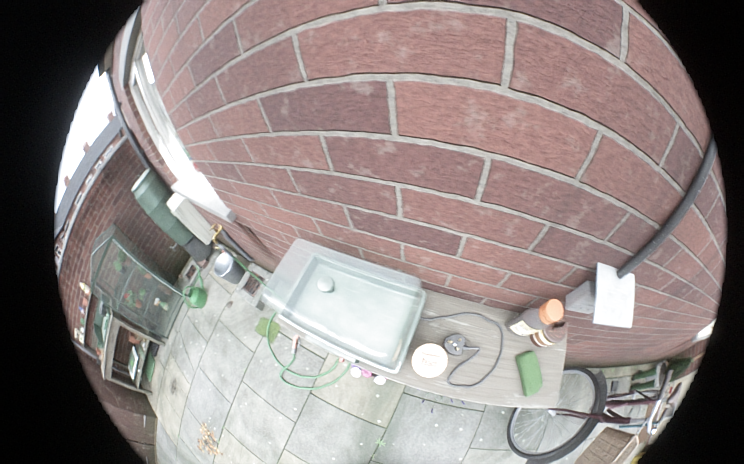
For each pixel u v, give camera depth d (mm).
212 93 241
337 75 185
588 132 123
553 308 311
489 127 177
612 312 190
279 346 1333
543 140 159
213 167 485
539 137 159
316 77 192
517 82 129
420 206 310
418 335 478
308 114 241
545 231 244
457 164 229
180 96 259
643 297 209
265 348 1316
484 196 248
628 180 122
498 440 784
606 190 151
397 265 501
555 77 106
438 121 195
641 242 152
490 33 104
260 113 261
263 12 117
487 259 349
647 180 101
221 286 1672
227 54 170
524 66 114
